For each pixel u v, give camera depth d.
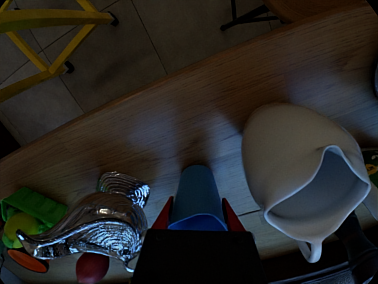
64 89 1.081
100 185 0.313
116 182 0.304
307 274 0.375
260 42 0.202
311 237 0.166
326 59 0.207
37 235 0.208
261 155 0.159
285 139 0.147
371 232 0.371
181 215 0.210
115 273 0.498
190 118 0.252
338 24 0.186
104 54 0.980
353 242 0.251
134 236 0.238
